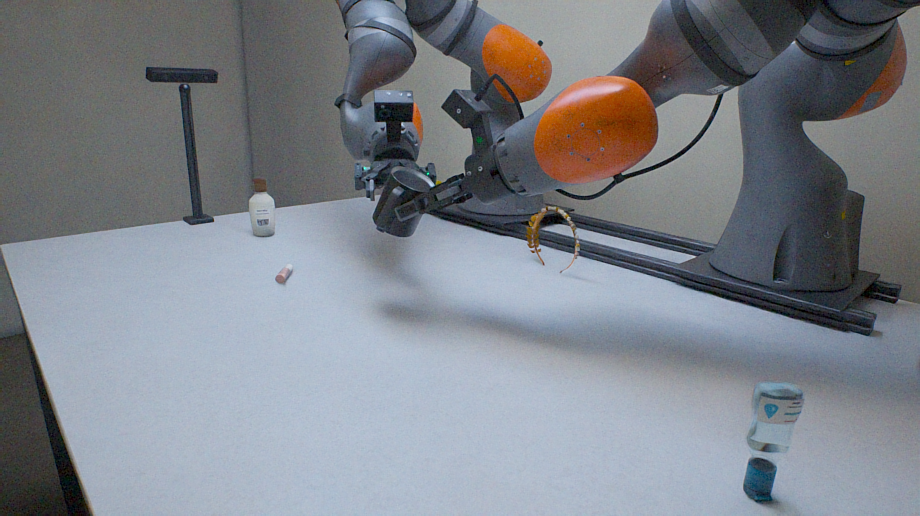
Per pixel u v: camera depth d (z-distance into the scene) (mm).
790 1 563
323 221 1458
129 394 623
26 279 972
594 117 654
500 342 786
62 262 1070
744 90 945
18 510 1447
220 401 617
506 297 958
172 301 896
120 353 717
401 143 975
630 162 675
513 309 907
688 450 555
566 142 676
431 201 754
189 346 744
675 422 603
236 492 478
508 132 734
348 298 933
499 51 1287
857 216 995
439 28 1252
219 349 739
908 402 650
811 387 682
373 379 676
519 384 674
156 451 528
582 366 723
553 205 1563
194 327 803
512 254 1212
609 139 656
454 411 614
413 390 654
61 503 1483
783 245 931
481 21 1276
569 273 1095
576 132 667
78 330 779
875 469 528
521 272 1093
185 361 703
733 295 979
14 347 2351
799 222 915
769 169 932
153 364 692
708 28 582
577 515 465
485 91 766
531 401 638
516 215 1415
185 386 645
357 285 995
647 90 734
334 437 561
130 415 583
